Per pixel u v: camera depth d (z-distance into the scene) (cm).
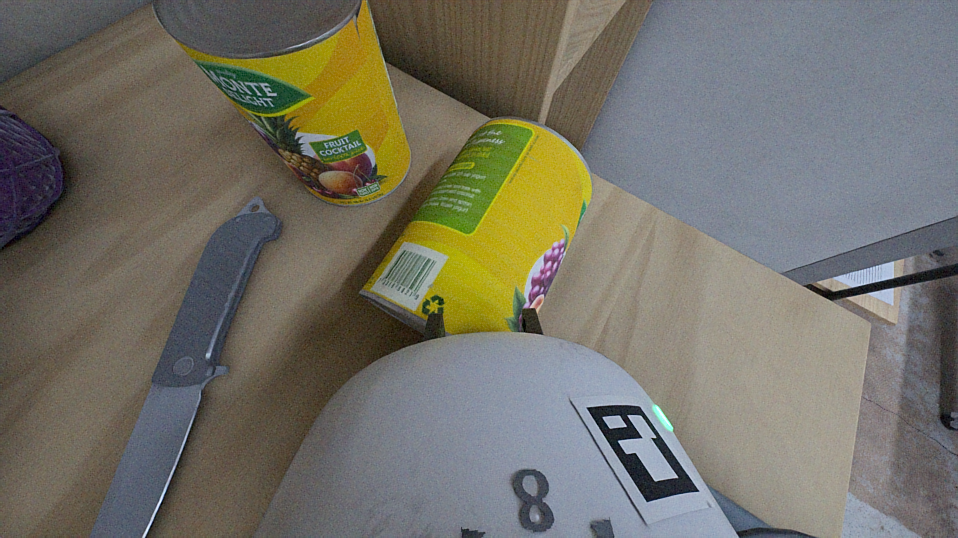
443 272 10.8
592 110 59.1
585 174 14.3
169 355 15.3
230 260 17.3
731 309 19.0
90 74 22.4
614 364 6.2
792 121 45.6
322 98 12.7
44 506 13.6
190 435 14.9
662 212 21.3
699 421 16.6
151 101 21.9
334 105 13.2
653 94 53.3
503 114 24.5
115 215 18.7
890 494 83.6
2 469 14.0
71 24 23.0
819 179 49.8
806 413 17.1
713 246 20.6
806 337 18.7
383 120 16.1
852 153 44.7
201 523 13.8
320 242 18.9
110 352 16.0
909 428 90.1
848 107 41.0
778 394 17.4
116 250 17.9
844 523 80.5
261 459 14.8
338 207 19.8
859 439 88.1
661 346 17.9
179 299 17.2
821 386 17.7
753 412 17.0
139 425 14.5
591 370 5.4
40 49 22.5
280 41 10.9
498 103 23.9
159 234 18.4
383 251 18.9
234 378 15.9
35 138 17.7
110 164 19.9
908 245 50.3
